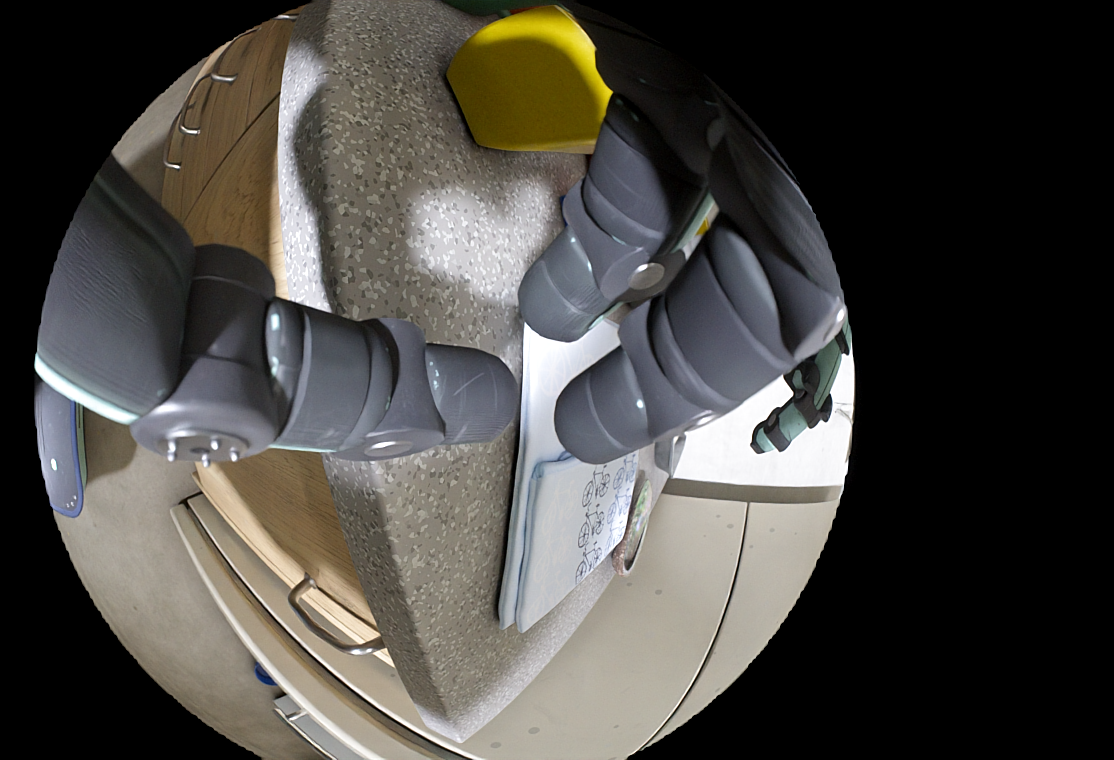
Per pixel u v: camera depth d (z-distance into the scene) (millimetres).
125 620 553
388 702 288
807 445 413
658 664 260
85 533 528
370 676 328
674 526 490
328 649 370
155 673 534
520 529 199
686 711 154
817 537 257
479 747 215
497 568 205
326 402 64
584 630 353
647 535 491
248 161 241
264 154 221
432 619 169
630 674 264
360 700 299
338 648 268
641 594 381
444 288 163
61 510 331
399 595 160
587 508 257
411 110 141
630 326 64
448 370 87
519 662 244
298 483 299
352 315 132
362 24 109
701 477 598
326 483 263
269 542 437
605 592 406
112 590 557
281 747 850
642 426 66
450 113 159
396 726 261
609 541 300
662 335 53
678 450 497
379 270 138
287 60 119
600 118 112
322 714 262
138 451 722
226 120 271
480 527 190
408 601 158
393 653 193
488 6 145
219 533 644
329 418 66
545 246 224
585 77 102
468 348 98
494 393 92
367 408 71
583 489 246
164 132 601
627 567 372
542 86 118
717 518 466
